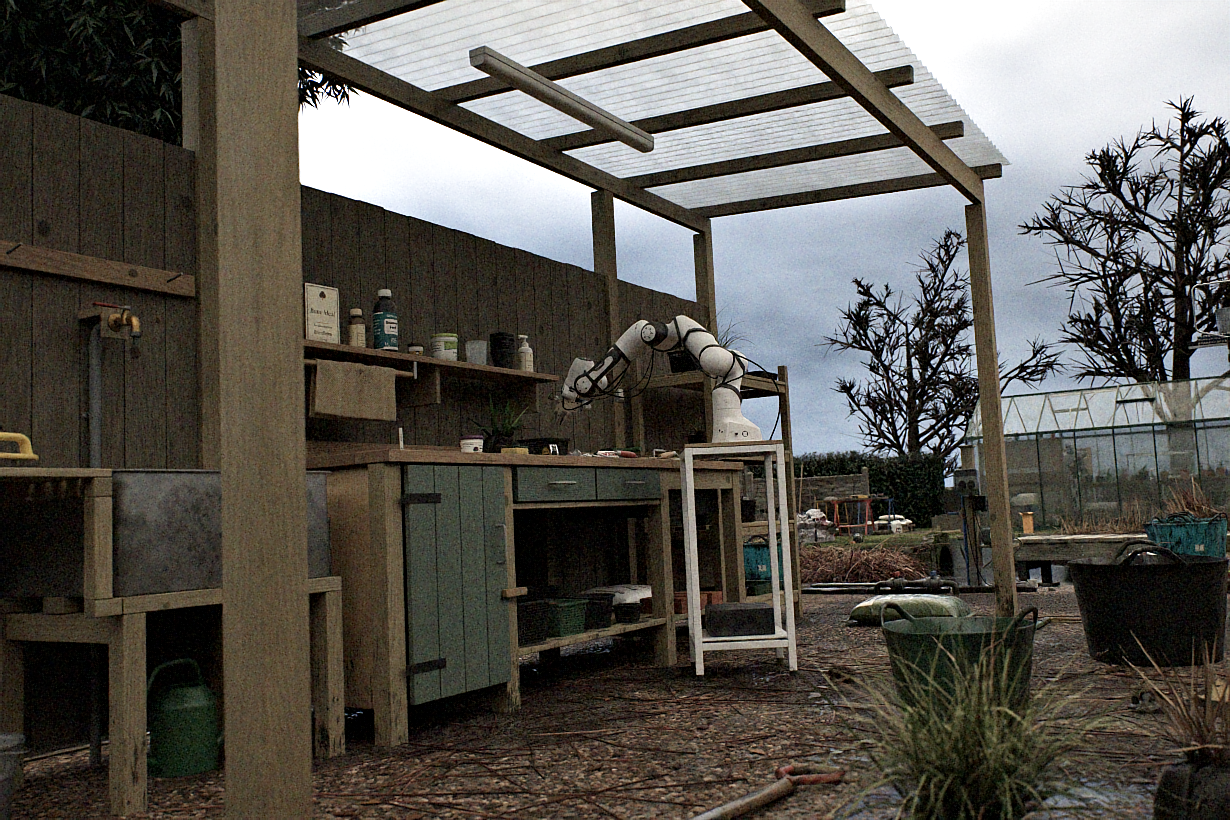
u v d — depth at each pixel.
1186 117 39.322
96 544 2.452
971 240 5.793
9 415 2.951
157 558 2.591
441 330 4.511
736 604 4.289
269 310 1.615
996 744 1.540
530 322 5.055
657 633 4.480
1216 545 7.838
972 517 7.244
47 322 3.066
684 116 4.960
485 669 3.417
